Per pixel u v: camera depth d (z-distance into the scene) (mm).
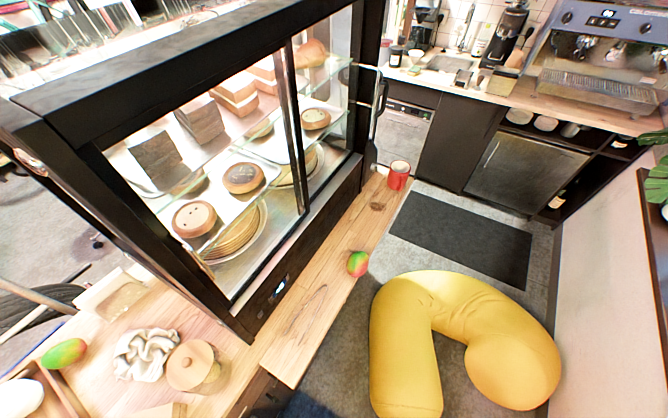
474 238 2043
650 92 1438
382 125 2226
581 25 1317
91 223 601
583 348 1270
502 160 1888
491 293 1435
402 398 1163
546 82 1503
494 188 2071
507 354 1182
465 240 2033
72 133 214
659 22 1190
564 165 1705
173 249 374
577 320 1393
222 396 658
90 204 244
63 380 675
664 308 882
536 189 1905
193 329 757
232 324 575
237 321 590
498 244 2004
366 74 695
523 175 1885
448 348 1575
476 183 2122
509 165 1887
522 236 2045
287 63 422
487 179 2049
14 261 1983
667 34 1202
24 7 2353
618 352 1085
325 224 847
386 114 2136
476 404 1407
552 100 1598
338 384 1472
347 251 907
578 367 1247
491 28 1882
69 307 815
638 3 1187
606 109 1529
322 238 879
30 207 2312
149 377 672
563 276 1690
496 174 1983
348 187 902
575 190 1987
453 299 1421
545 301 1739
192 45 275
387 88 888
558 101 1590
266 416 1107
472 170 2059
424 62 1947
